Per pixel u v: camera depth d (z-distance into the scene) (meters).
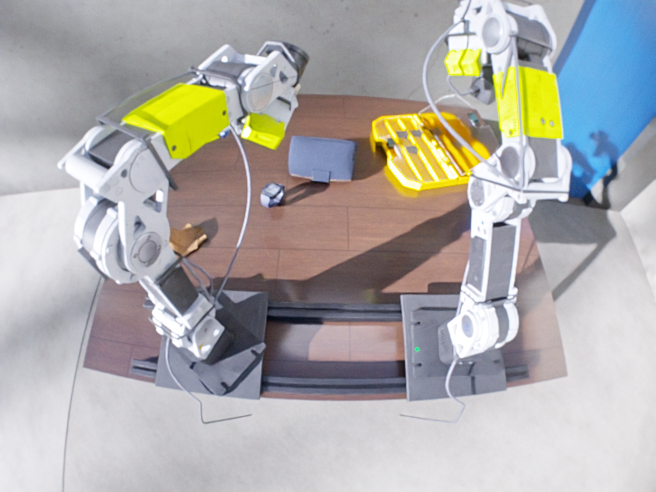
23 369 1.069
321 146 0.696
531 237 0.680
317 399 0.500
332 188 0.737
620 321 1.268
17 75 0.847
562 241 1.541
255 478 0.963
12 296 1.272
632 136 1.141
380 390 0.481
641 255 1.478
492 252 0.358
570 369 1.159
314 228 0.677
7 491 0.695
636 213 1.524
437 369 0.484
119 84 1.051
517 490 0.895
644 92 0.876
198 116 0.228
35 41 0.735
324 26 0.902
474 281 0.388
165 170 0.213
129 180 0.186
